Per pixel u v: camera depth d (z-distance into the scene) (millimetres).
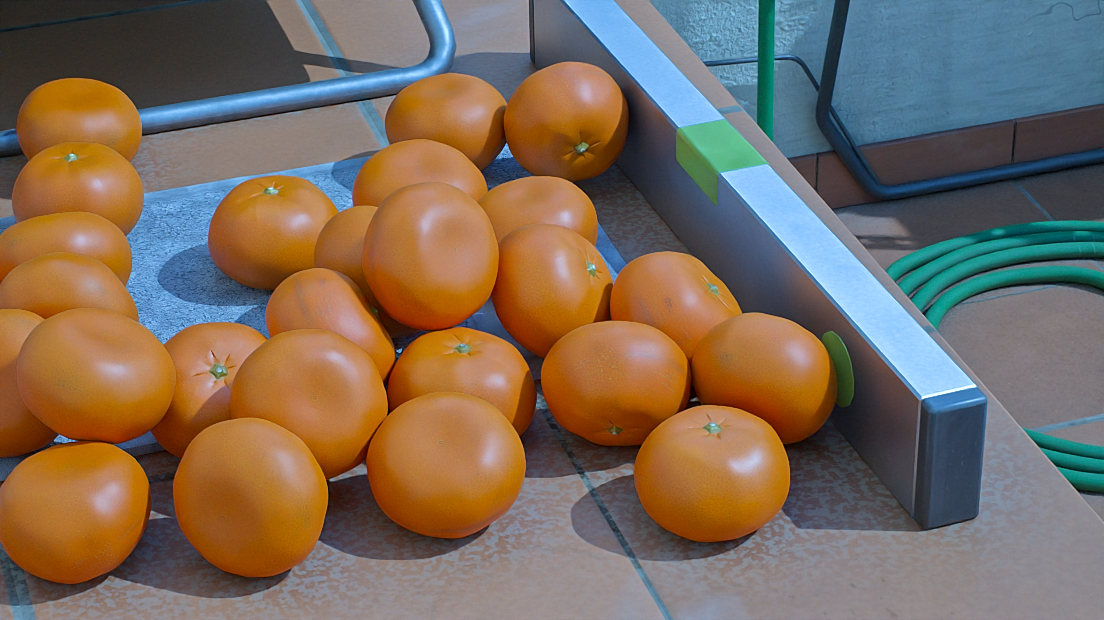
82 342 874
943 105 2880
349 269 963
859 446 925
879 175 2888
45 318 939
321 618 853
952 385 874
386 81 1176
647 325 916
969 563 872
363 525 897
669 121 1046
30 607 861
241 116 1161
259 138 1147
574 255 954
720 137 1031
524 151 1074
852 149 2861
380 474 876
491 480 870
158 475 926
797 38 2777
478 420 879
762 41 2618
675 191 1055
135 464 873
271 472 847
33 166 1044
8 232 985
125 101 1110
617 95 1077
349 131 1152
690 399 961
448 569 875
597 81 1070
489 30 1239
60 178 1033
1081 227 2822
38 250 974
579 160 1077
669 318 938
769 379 898
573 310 948
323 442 883
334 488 917
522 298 946
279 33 1240
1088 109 2935
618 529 893
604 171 1115
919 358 889
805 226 969
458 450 872
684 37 2733
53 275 940
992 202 2901
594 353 902
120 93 1113
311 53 1221
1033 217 2870
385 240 923
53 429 880
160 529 898
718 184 1007
